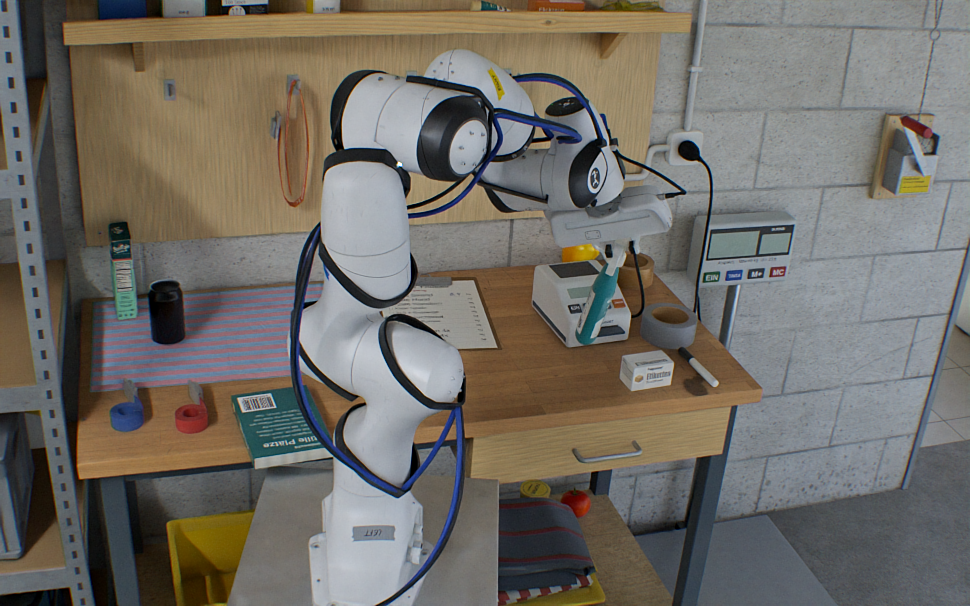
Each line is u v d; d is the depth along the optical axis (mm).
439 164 1340
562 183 1691
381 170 1357
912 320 3034
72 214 2224
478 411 2023
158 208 2253
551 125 1482
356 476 1564
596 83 2411
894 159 2698
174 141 2200
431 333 1543
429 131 1330
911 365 3113
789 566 2872
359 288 1405
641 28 2243
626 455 2092
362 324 1502
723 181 2644
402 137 1351
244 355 2140
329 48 2207
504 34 2300
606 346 2265
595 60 2386
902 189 2706
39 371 1800
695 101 2524
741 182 2661
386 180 1357
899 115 2686
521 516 2612
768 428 3055
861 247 2861
